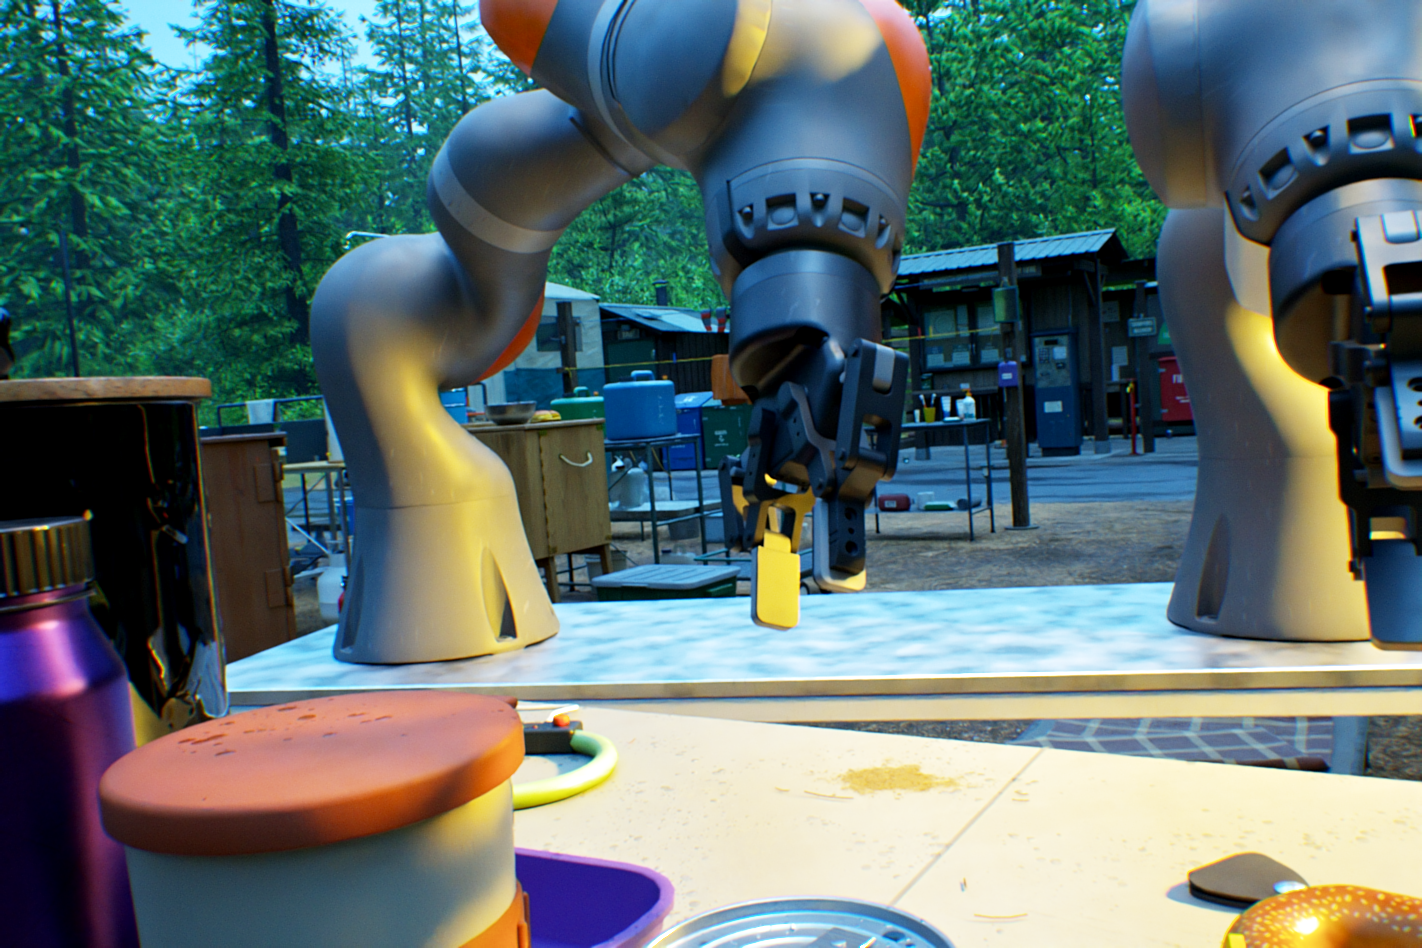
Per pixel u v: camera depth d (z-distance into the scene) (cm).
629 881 49.8
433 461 120.1
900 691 99.1
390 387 118.1
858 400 49.8
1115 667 96.7
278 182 2335.5
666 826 67.0
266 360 2364.7
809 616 128.4
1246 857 55.5
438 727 33.7
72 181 2731.8
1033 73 2797.1
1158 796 66.3
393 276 118.0
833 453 52.1
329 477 588.9
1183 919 51.3
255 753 32.3
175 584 57.4
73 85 2904.0
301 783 29.4
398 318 117.6
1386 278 38.0
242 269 2281.6
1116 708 95.7
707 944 28.7
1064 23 2721.4
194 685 58.2
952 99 2664.4
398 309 117.6
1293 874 53.5
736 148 59.1
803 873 59.1
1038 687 96.7
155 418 56.6
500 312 120.5
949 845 61.3
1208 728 254.9
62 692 38.5
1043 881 56.2
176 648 57.2
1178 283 107.9
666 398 583.7
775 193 56.8
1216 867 54.6
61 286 2740.8
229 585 275.3
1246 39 51.7
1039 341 1416.5
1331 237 44.5
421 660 117.5
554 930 51.5
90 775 39.2
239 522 278.0
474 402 967.6
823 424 53.0
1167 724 259.6
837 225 56.4
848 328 54.7
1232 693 93.7
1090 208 2777.7
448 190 107.3
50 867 38.1
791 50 58.3
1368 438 42.4
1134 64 56.0
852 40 59.2
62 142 2870.3
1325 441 101.8
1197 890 53.3
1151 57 54.2
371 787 29.3
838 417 53.3
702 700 102.9
